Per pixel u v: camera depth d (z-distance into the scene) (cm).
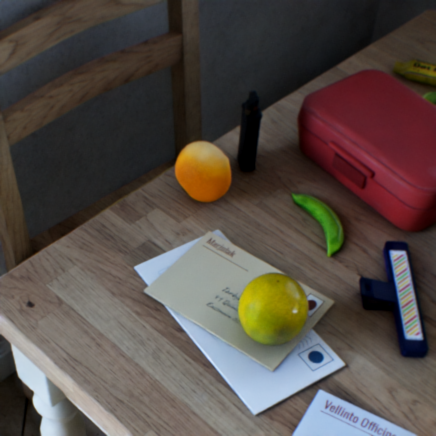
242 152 94.5
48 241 131.9
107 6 113.8
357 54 111.4
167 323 82.4
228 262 86.5
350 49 192.8
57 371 79.7
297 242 89.1
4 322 83.5
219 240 88.5
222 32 153.9
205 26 149.2
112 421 76.0
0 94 124.4
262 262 86.5
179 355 80.0
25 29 106.2
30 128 116.5
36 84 128.5
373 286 82.9
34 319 82.9
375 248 88.5
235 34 157.2
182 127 137.8
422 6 180.8
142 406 76.4
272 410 76.0
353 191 93.3
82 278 86.2
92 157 149.7
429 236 89.6
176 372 78.8
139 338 81.3
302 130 95.0
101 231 90.4
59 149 141.9
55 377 81.2
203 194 90.6
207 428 74.9
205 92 162.1
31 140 135.6
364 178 89.5
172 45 124.5
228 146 99.1
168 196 93.8
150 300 84.3
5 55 106.3
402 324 80.4
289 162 97.3
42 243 131.6
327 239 88.7
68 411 98.9
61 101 118.1
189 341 81.0
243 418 75.5
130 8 116.4
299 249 88.5
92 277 86.3
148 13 136.4
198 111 136.4
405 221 88.4
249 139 92.3
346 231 90.1
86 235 90.1
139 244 89.2
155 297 83.7
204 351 79.8
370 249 88.4
